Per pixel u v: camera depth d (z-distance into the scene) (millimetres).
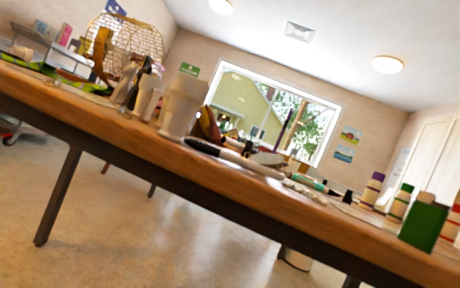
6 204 1255
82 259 1105
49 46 1981
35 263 973
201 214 2354
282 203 245
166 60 4864
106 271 1095
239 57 4686
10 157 1806
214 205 318
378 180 632
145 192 2298
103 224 1461
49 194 1531
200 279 1333
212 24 4105
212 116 694
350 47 3070
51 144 2497
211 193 319
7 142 1953
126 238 1420
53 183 1696
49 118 351
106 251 1230
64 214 1389
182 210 2246
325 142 4484
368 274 292
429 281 226
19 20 2124
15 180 1521
